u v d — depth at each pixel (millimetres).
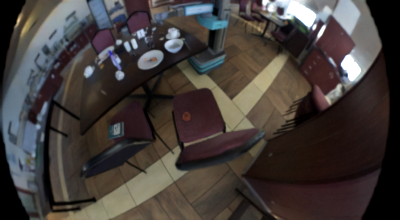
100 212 602
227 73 1658
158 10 3705
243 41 2238
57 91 1351
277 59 2023
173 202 846
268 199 639
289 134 725
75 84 1652
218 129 763
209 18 988
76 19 1522
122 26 2326
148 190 886
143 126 754
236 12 3714
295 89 1593
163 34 884
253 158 1059
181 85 1525
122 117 774
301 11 5158
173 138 1178
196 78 1589
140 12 1036
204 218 764
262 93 1495
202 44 783
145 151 1091
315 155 279
